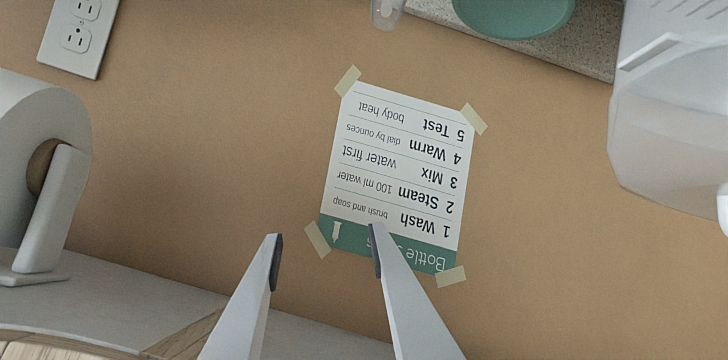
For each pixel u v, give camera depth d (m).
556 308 0.583
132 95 0.557
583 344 0.581
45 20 0.557
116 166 0.544
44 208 0.326
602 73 0.612
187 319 0.353
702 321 0.603
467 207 0.587
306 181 0.568
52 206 0.328
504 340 0.571
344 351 0.414
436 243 0.572
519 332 0.574
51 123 0.337
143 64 0.563
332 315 0.551
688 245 0.615
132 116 0.554
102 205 0.537
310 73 0.586
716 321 0.605
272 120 0.573
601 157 0.617
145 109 0.557
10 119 0.302
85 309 0.294
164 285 0.479
